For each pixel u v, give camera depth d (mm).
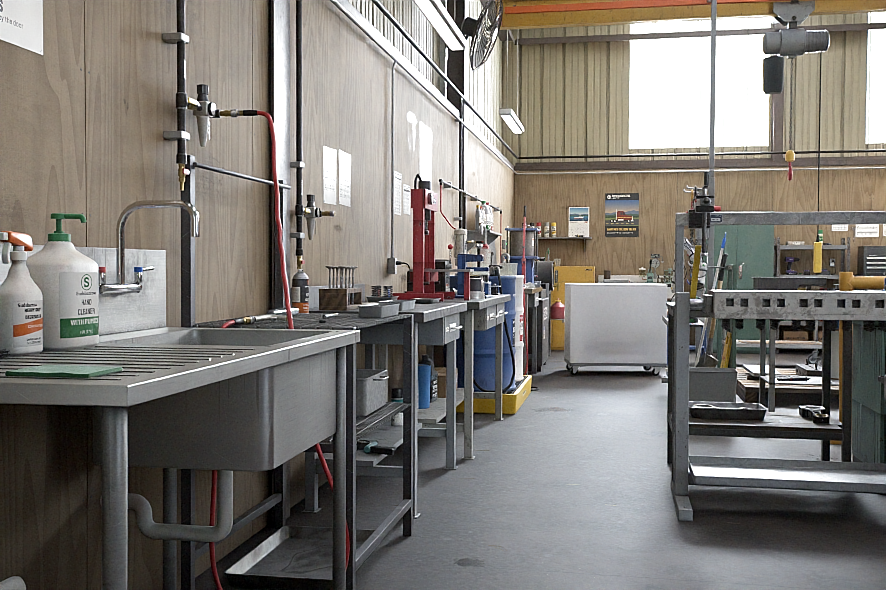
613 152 13359
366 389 3554
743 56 13021
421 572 3452
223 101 3552
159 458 2343
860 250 12443
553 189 13320
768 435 4862
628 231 13148
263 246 3960
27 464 2395
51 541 2500
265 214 3980
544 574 3436
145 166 2972
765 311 4209
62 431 2543
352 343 2824
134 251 2819
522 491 4708
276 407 2340
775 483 4149
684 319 4406
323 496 4591
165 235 3105
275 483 4016
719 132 13098
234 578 3288
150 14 3000
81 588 2642
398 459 5481
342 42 5068
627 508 4386
